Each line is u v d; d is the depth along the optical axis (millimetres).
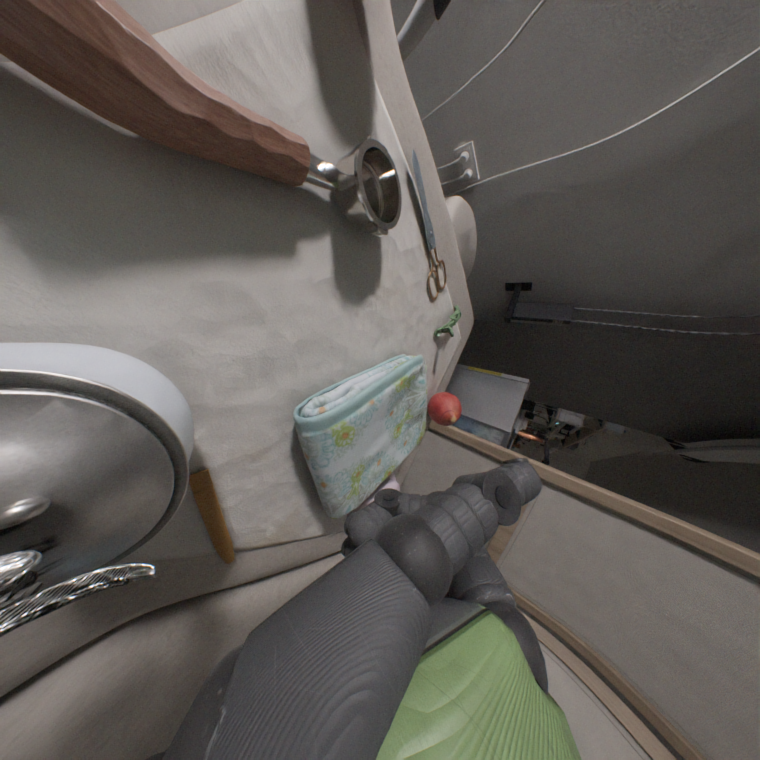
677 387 839
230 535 164
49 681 106
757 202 463
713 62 371
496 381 1022
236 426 149
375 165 157
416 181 209
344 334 206
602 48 387
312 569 293
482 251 1079
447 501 54
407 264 251
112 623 109
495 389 969
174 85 61
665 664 280
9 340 64
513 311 1096
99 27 51
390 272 231
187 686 161
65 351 54
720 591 246
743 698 250
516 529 460
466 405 916
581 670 330
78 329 75
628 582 302
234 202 110
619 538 316
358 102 141
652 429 1252
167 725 159
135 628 129
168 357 108
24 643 87
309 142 128
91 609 99
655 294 743
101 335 82
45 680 106
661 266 650
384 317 245
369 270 207
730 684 253
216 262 113
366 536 69
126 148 71
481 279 1263
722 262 560
